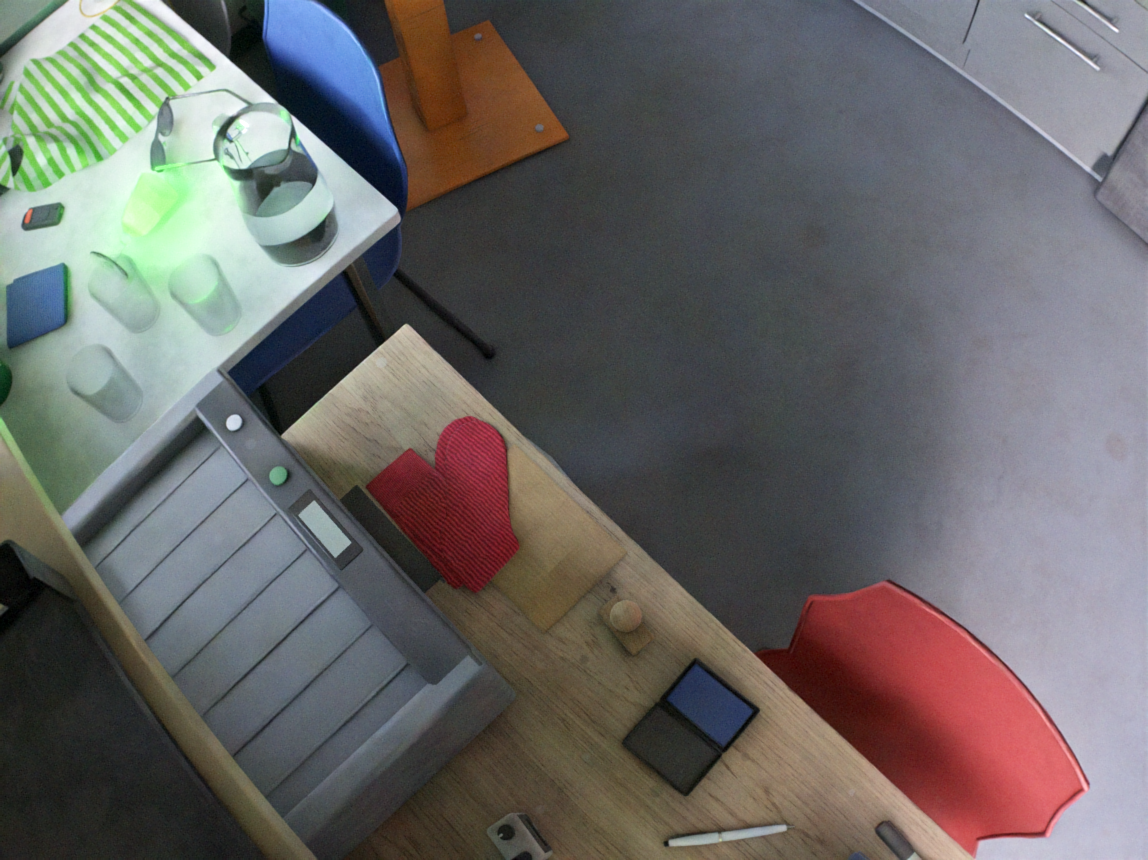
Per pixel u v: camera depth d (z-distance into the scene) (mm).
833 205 2078
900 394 1907
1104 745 1622
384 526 1020
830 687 1230
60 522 512
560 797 973
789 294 2000
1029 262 2010
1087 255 2013
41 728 451
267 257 1231
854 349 1948
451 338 1995
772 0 2323
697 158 2136
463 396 1144
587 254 2054
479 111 2199
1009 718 966
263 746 819
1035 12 1813
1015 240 2032
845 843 939
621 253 2051
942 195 2081
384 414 1140
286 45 1466
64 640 469
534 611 1044
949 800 1154
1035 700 915
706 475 1865
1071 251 2018
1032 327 1951
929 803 1178
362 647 850
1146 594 1724
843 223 2060
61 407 1167
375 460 1120
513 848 859
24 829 430
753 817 956
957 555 1781
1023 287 1987
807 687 1247
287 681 840
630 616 967
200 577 879
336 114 1520
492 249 2069
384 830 965
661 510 1843
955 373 1919
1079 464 1833
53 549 493
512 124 2179
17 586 459
